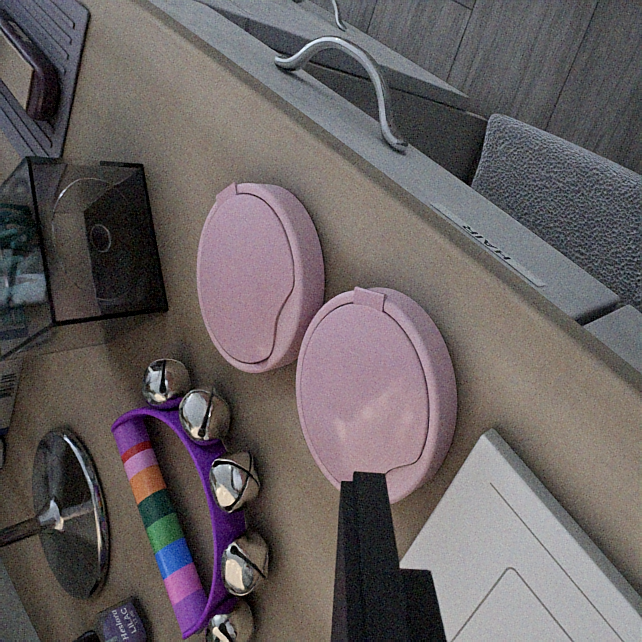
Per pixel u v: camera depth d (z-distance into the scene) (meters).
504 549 0.231
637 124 0.859
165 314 0.375
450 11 1.034
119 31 0.385
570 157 0.496
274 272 0.285
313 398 0.276
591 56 0.892
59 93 0.433
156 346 0.384
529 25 0.948
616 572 0.212
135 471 0.372
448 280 0.250
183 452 0.375
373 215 0.271
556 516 0.218
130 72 0.380
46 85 0.420
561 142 0.506
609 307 0.309
